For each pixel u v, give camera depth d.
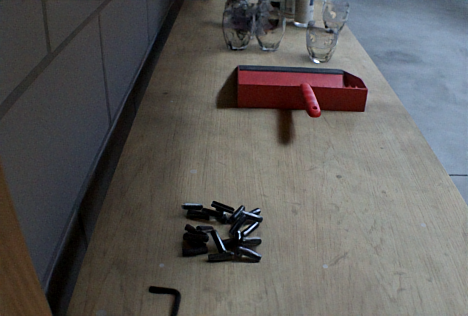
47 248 0.533
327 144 0.757
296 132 0.786
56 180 0.567
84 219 0.691
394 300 0.482
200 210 0.604
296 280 0.506
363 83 0.863
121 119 0.931
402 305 0.475
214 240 0.540
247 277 0.508
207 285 0.496
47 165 0.535
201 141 0.750
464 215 0.608
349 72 1.031
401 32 2.233
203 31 1.244
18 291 0.234
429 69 1.805
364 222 0.593
